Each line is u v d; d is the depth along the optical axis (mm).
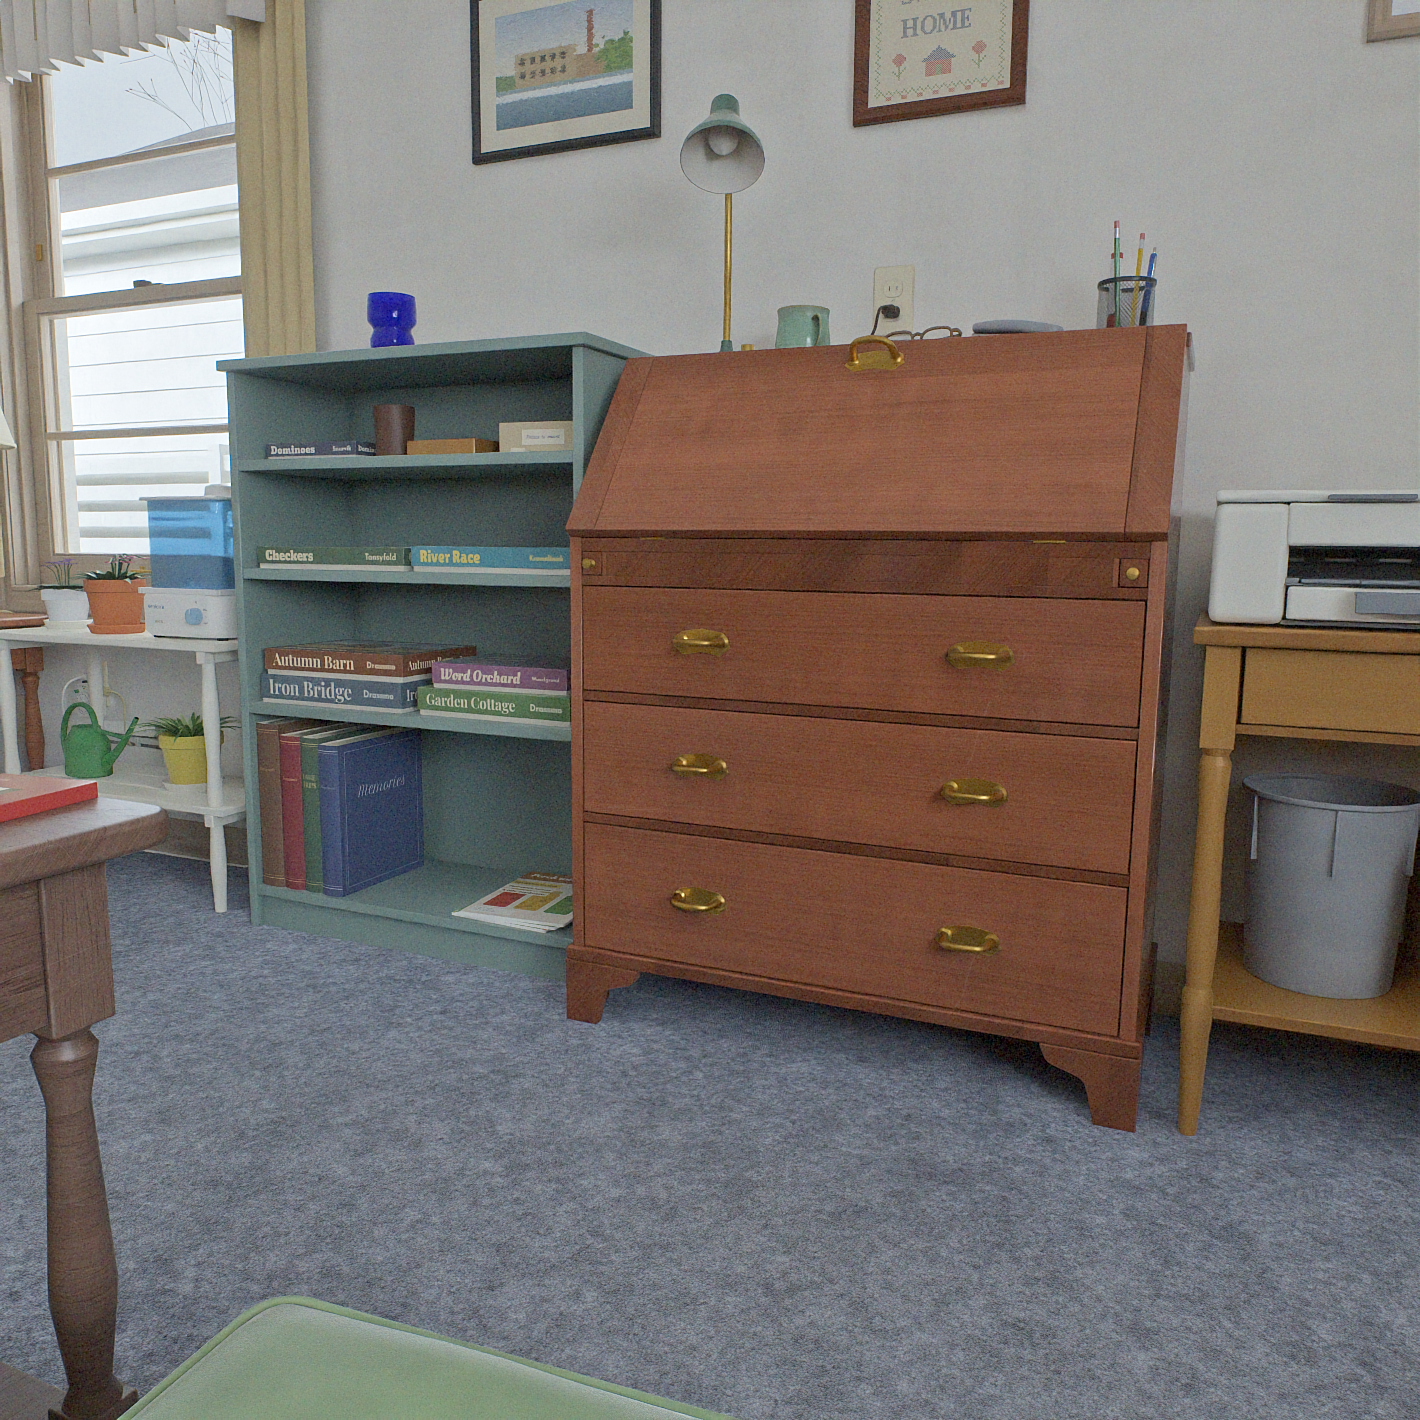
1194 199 1711
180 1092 1561
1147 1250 1230
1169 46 1699
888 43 1854
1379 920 1450
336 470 2081
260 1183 1341
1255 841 1520
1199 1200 1326
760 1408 998
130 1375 1027
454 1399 510
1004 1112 1532
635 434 1753
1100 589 1423
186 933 2197
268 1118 1494
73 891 698
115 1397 756
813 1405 1002
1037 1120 1511
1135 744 1428
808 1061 1680
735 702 1644
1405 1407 1002
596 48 2061
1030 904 1506
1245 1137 1470
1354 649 1309
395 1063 1658
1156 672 1407
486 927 2014
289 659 2154
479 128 2176
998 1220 1284
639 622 1691
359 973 2004
